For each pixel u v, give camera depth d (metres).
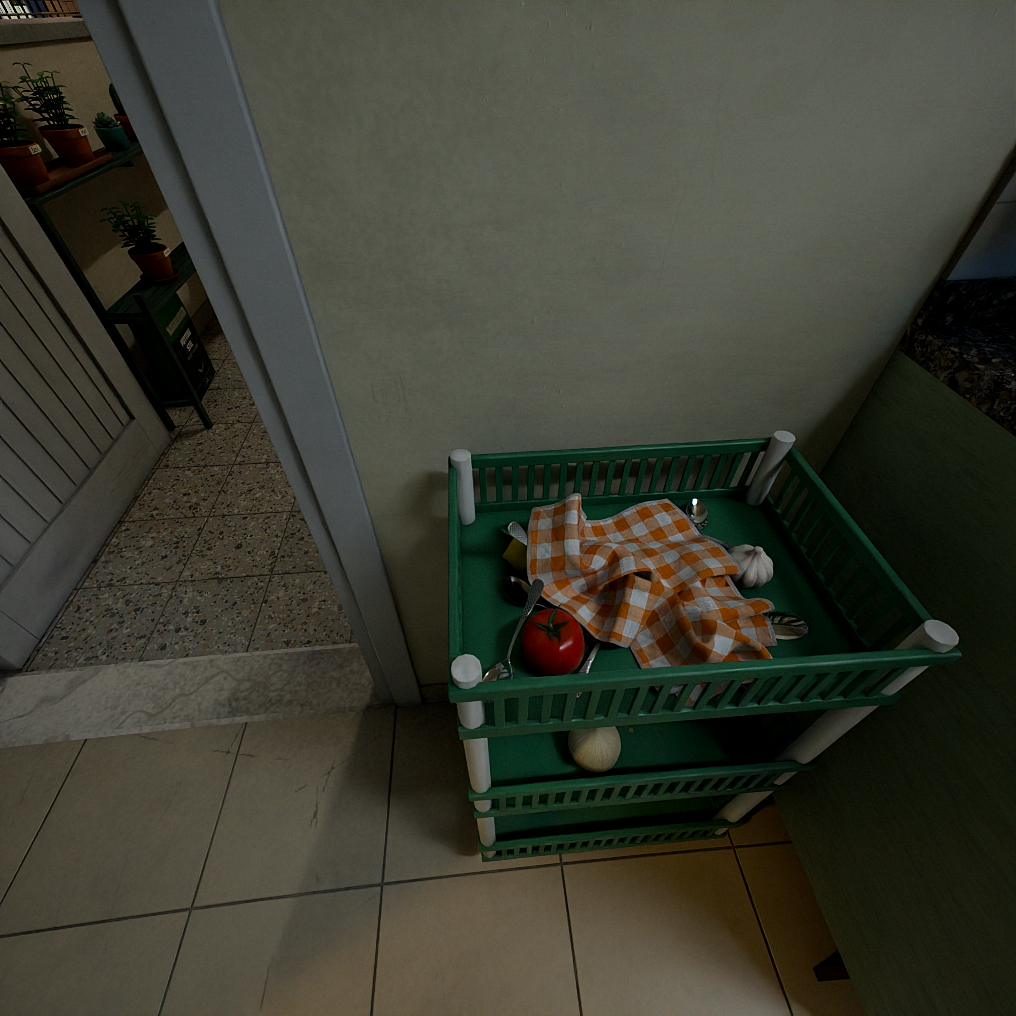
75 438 1.421
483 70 0.390
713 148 0.439
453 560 0.498
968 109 0.439
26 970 0.852
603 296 0.521
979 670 0.524
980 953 0.552
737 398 0.628
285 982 0.834
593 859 0.948
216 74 0.370
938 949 0.603
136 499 1.628
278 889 0.917
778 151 0.445
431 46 0.378
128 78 0.375
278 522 1.554
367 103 0.397
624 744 0.736
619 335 0.553
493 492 0.707
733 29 0.387
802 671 0.426
